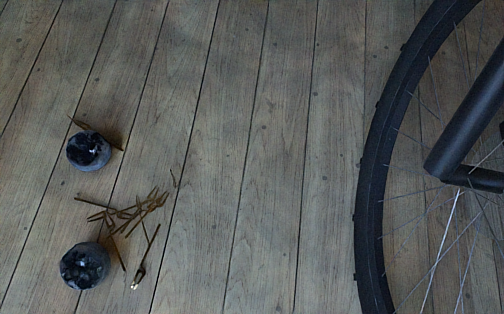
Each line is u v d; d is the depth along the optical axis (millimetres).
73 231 927
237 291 888
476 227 659
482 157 675
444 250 954
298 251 934
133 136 1040
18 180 973
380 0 1295
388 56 1199
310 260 926
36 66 1116
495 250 961
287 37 1211
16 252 901
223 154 1031
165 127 1056
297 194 994
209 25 1214
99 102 1078
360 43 1215
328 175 1021
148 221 945
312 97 1122
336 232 958
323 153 1048
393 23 1256
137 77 1119
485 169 613
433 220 984
